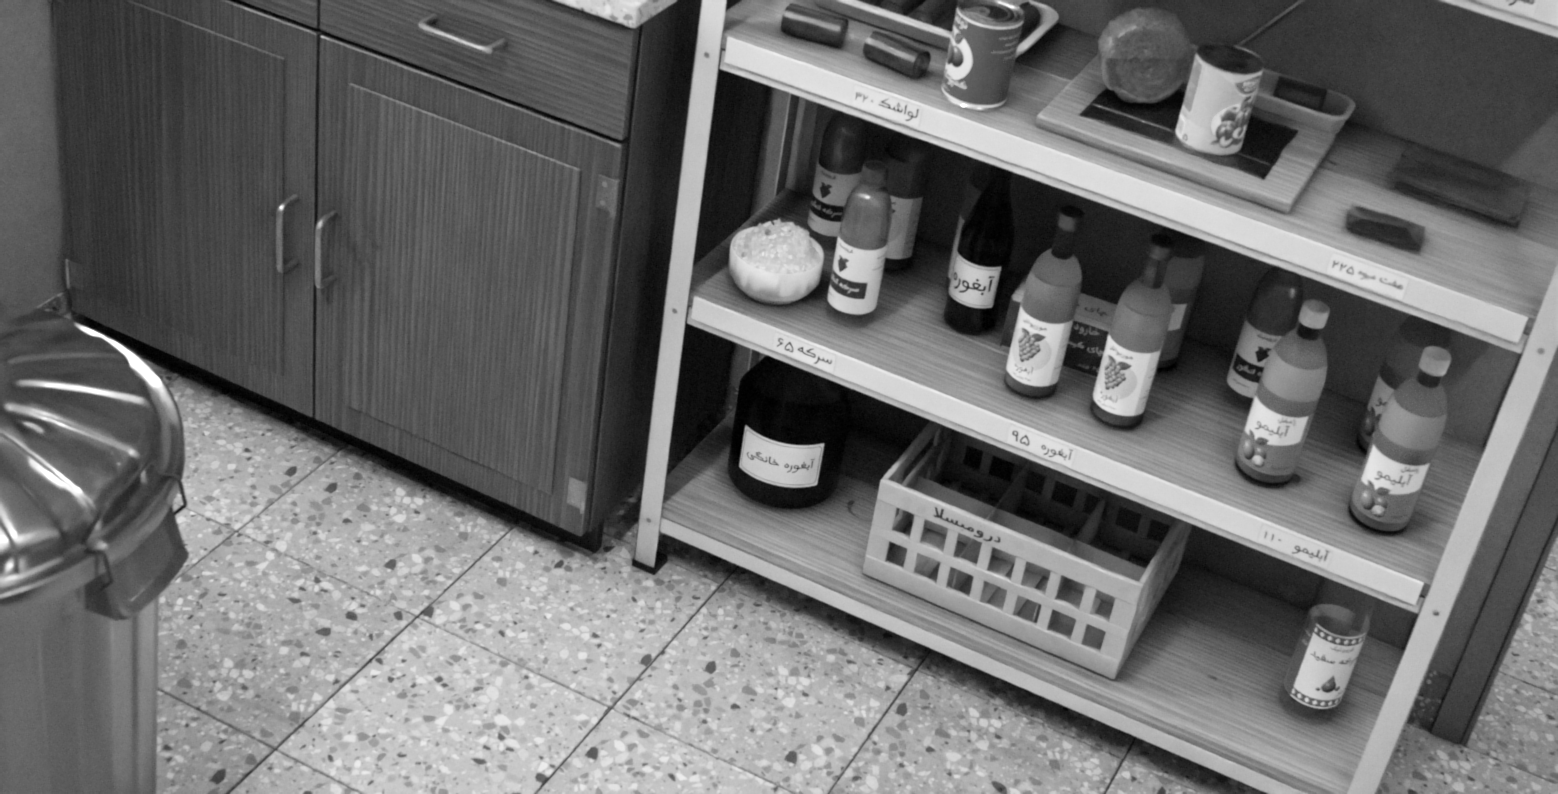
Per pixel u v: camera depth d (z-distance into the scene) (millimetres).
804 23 2449
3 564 1852
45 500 1892
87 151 2930
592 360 2683
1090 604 2632
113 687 2058
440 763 2563
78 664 1981
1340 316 2635
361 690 2647
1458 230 2301
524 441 2801
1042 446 2514
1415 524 2456
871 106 2403
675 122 2617
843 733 2703
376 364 2862
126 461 1967
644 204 2622
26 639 1907
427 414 2862
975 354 2629
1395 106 2476
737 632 2837
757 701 2731
